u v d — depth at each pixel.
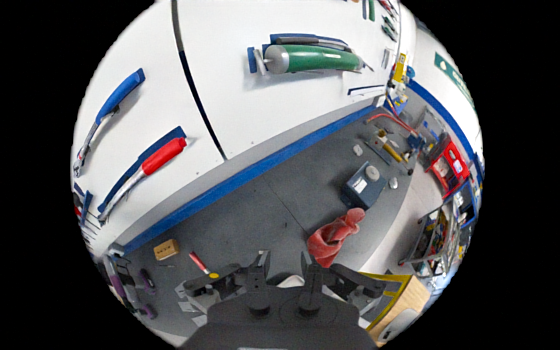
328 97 0.368
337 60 0.197
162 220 0.311
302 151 0.536
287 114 0.328
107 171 0.091
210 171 0.345
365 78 0.399
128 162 0.134
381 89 0.549
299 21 0.137
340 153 0.523
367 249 0.295
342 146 0.547
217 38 0.112
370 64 0.342
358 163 0.489
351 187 0.371
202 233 0.353
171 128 0.173
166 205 0.305
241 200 0.423
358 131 0.612
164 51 0.075
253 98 0.239
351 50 0.222
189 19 0.056
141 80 0.080
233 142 0.290
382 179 0.377
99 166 0.067
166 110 0.147
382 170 0.462
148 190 0.203
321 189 0.433
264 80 0.221
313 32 0.169
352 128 0.625
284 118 0.332
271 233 0.358
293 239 0.344
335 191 0.425
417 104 1.281
